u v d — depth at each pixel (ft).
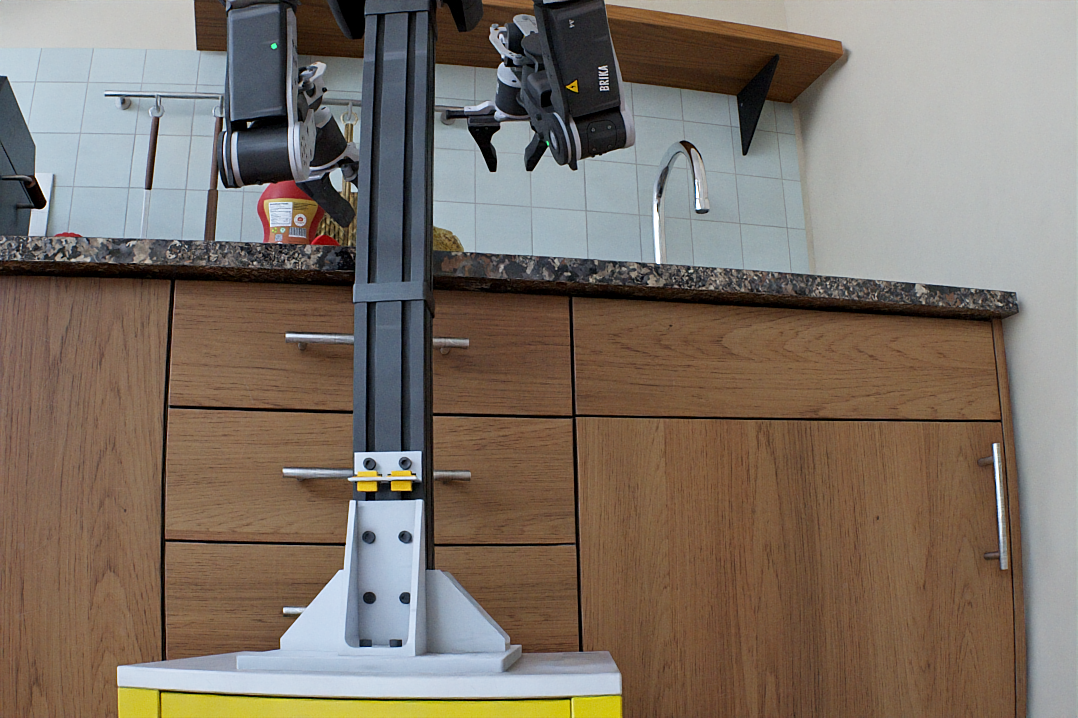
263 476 3.747
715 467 4.195
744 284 4.250
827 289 4.348
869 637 4.214
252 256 3.770
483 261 3.990
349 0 3.540
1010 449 4.591
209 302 3.825
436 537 3.861
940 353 4.591
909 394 4.501
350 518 2.844
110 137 5.655
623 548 4.030
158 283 3.789
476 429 3.984
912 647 4.256
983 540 4.454
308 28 5.760
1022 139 4.646
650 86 6.596
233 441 3.745
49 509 3.517
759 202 6.616
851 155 6.225
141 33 5.852
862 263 6.103
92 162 5.599
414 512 2.885
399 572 2.852
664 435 4.168
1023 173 4.648
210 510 3.672
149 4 5.901
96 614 3.485
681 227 6.433
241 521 3.693
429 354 3.124
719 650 4.040
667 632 4.003
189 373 3.753
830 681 4.130
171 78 5.818
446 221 6.060
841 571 4.242
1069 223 4.333
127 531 3.577
